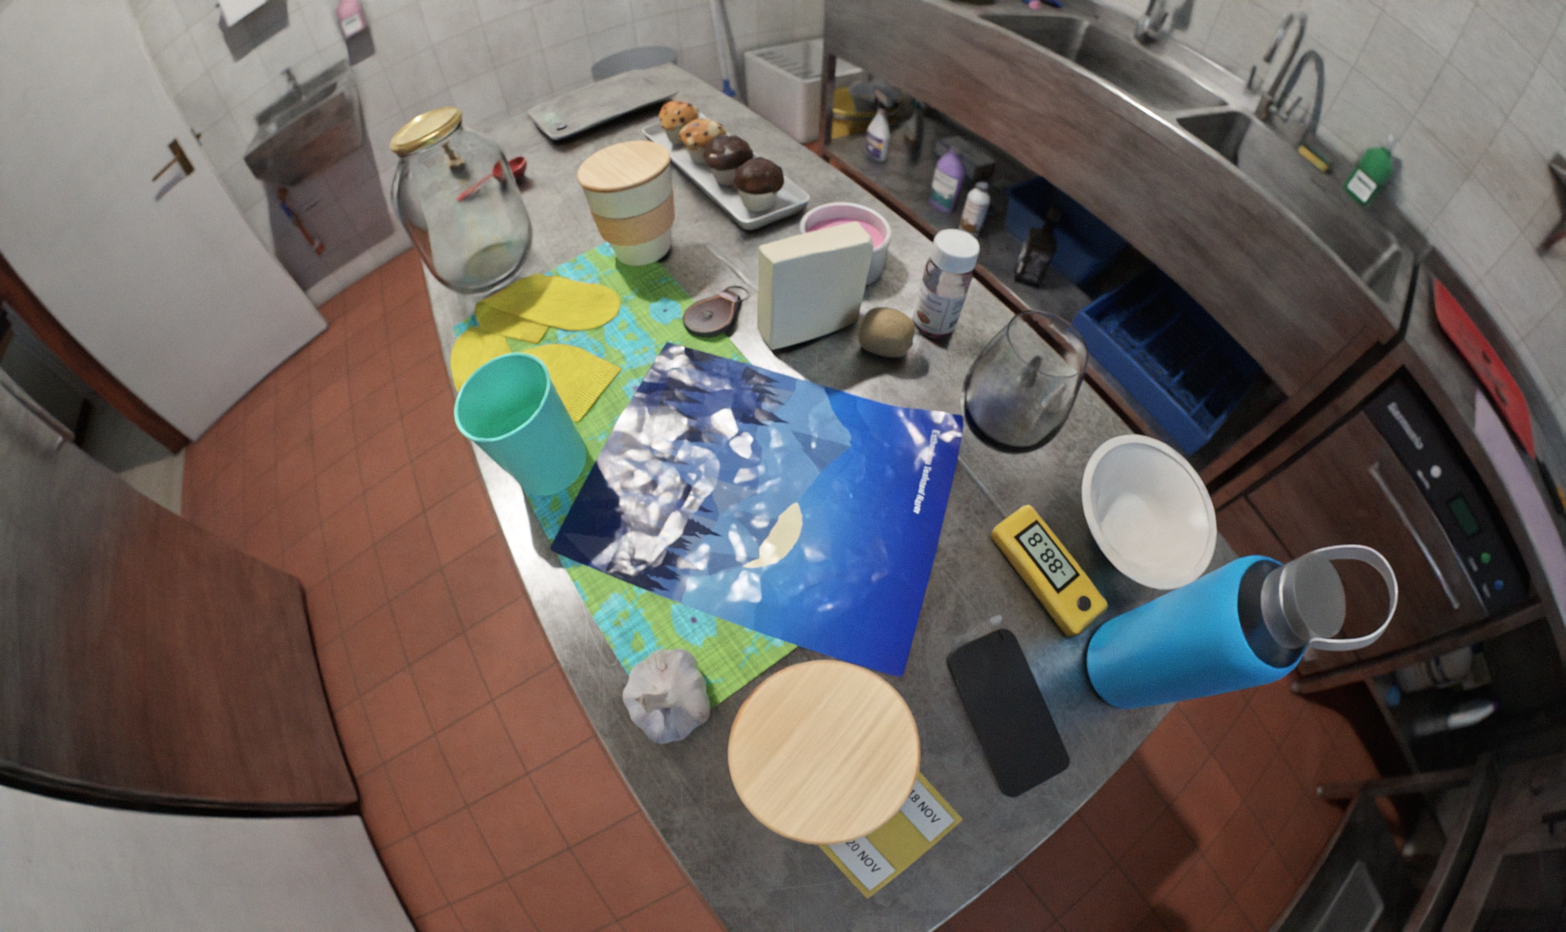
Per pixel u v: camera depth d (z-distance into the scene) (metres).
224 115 0.853
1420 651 0.710
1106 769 0.325
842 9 1.281
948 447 0.430
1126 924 0.883
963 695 0.344
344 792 0.865
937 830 0.308
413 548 1.263
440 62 1.338
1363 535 0.823
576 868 0.941
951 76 1.163
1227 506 1.189
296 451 1.382
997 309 0.521
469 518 1.314
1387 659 0.815
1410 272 0.698
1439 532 0.632
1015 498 0.424
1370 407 0.717
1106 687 0.333
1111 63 1.181
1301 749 1.054
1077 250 1.417
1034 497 0.425
